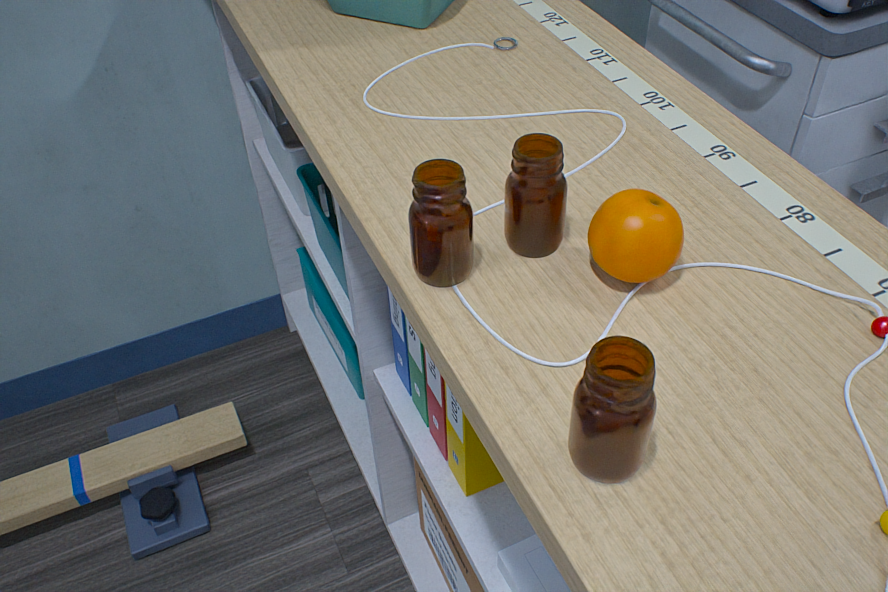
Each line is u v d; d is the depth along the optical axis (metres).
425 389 0.981
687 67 1.475
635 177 0.720
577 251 0.652
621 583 0.453
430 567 1.322
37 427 1.696
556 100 0.815
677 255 0.594
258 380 1.770
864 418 0.528
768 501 0.487
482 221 0.682
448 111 0.806
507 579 0.876
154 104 1.422
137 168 1.485
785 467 0.503
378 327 1.058
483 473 0.941
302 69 0.874
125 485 1.495
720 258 0.641
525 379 0.559
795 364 0.562
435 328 0.596
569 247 0.656
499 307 0.609
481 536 0.924
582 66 0.862
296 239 1.707
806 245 0.649
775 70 1.231
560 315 0.602
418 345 0.939
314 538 1.496
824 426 0.524
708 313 0.599
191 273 1.684
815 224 0.666
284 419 1.692
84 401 1.742
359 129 0.788
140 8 1.312
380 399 1.155
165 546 1.478
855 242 0.650
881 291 0.609
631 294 0.612
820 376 0.554
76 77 1.338
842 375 0.554
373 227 0.681
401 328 0.992
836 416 0.529
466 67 0.867
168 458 1.506
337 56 0.893
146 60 1.368
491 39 0.910
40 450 1.654
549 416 0.536
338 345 1.582
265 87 1.415
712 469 0.504
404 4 0.906
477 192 0.711
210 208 1.604
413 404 1.061
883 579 0.450
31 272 1.528
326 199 1.258
